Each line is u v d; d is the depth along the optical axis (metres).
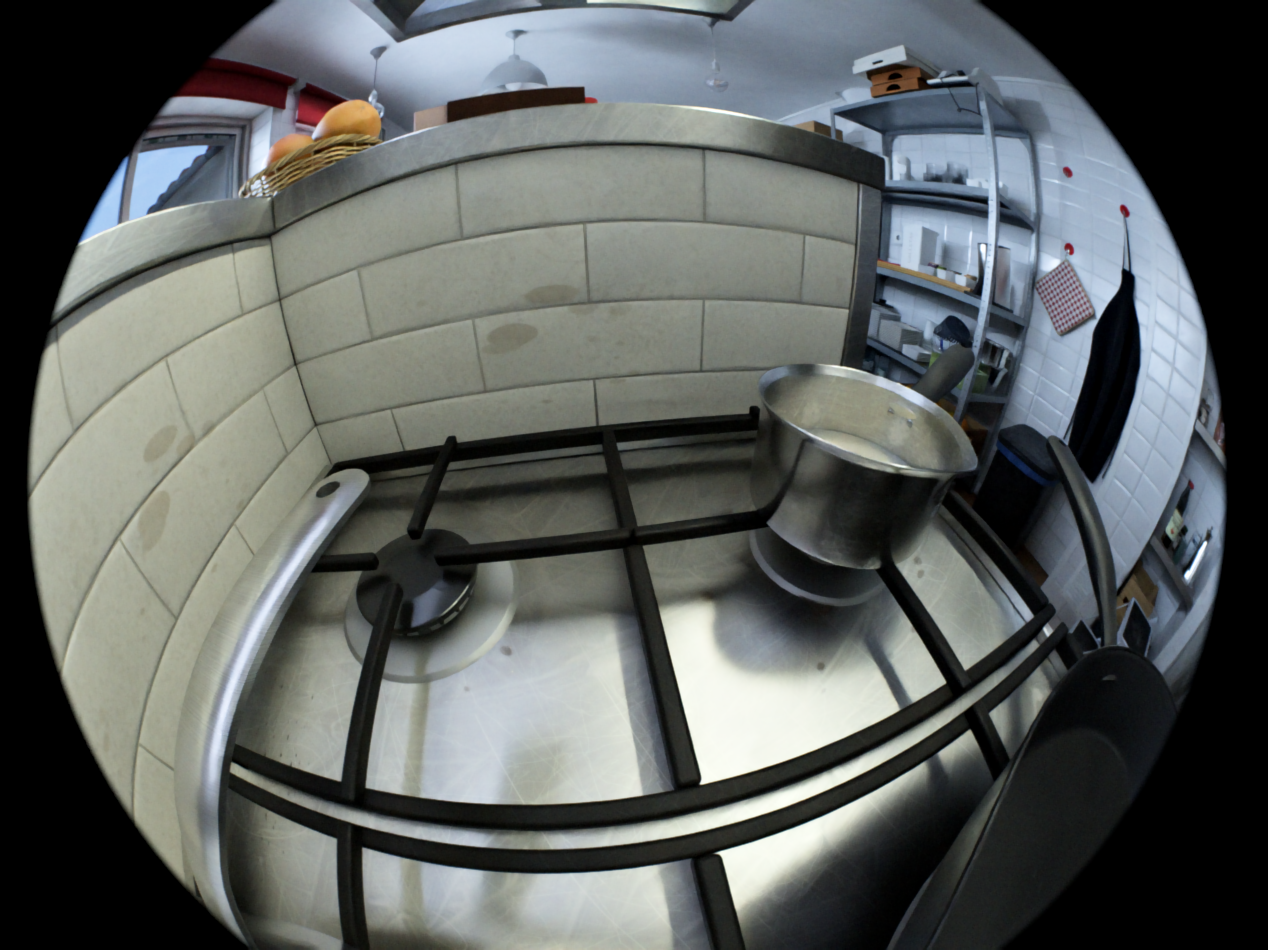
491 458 0.356
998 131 0.556
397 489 0.335
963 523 0.235
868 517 0.167
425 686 0.179
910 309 1.848
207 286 0.132
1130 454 0.428
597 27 0.976
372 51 0.629
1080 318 0.650
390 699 0.169
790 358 0.357
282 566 0.071
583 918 0.084
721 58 1.313
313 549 0.079
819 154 0.229
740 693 0.177
